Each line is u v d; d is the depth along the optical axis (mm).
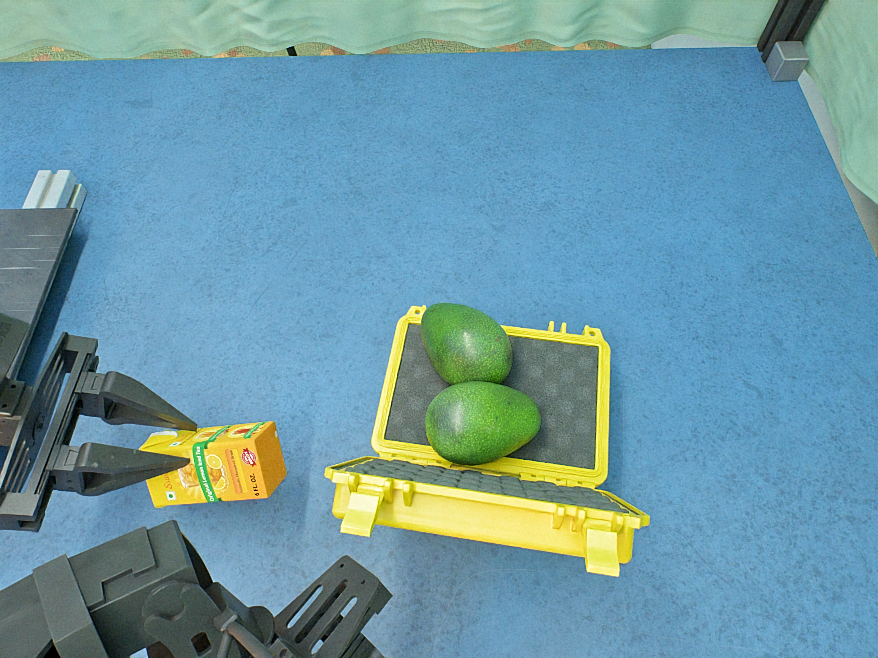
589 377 553
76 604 265
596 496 422
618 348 640
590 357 563
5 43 883
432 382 553
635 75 855
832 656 495
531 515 369
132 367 638
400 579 530
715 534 544
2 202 757
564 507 350
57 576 283
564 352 566
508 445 477
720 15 857
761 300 666
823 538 541
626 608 516
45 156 795
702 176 758
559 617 513
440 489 367
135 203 752
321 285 686
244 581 532
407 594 524
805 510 553
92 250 717
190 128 817
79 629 252
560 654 499
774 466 574
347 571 391
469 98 837
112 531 555
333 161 782
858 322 650
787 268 687
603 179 758
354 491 367
